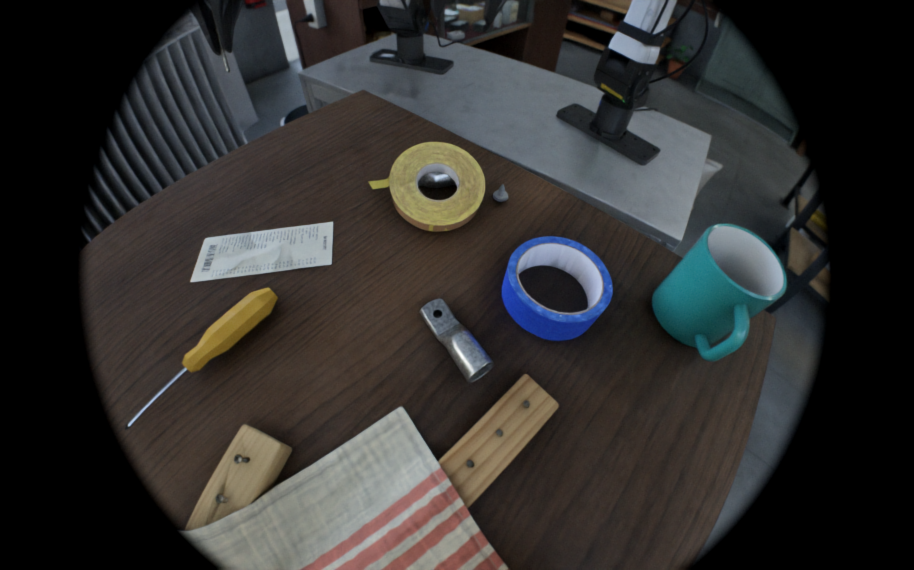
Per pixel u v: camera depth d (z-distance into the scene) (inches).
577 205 15.85
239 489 7.68
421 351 11.15
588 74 106.24
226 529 6.90
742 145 86.63
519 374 10.82
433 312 11.72
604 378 10.82
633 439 9.66
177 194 15.41
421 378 10.61
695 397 10.45
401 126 19.38
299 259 13.20
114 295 11.75
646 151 21.78
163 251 13.21
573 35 121.63
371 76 27.60
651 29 16.32
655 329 11.98
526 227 14.82
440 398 10.26
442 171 15.29
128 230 13.89
